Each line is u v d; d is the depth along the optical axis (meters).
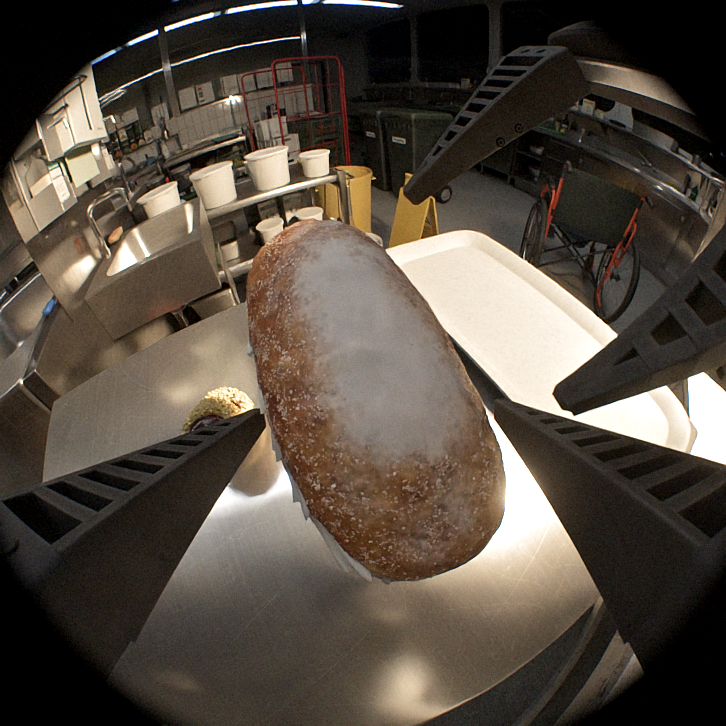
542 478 0.060
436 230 1.695
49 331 0.330
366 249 0.087
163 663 0.114
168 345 0.331
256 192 1.046
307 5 2.124
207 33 2.237
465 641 0.139
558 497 0.052
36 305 0.646
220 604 0.158
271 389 0.080
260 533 0.197
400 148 2.200
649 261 1.956
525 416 0.073
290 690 0.117
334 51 4.204
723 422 0.230
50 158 0.221
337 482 0.072
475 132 0.076
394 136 2.157
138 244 0.747
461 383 0.078
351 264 0.081
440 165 0.085
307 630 0.151
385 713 0.105
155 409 0.270
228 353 0.314
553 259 1.979
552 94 0.062
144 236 0.751
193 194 1.109
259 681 0.120
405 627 0.151
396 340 0.074
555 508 0.052
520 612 0.147
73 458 0.227
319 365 0.074
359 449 0.070
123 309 0.558
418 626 0.151
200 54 3.034
